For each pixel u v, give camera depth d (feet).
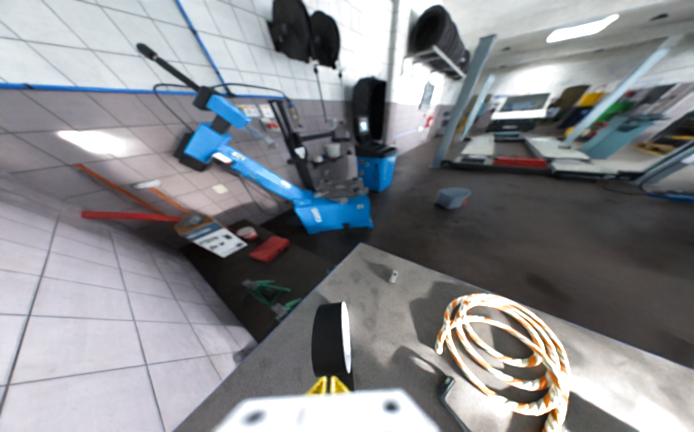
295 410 0.187
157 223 4.124
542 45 18.372
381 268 1.466
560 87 25.503
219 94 2.864
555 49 19.035
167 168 3.826
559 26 11.915
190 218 3.473
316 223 5.376
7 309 0.981
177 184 4.092
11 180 2.350
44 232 1.795
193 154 3.421
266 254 3.992
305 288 3.340
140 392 1.021
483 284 3.765
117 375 1.027
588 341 0.932
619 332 2.837
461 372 0.855
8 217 1.662
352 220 5.490
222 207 5.191
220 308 2.846
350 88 7.208
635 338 2.753
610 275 3.759
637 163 9.894
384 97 7.697
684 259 3.998
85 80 2.639
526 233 5.158
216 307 2.783
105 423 0.815
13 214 1.747
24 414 0.695
